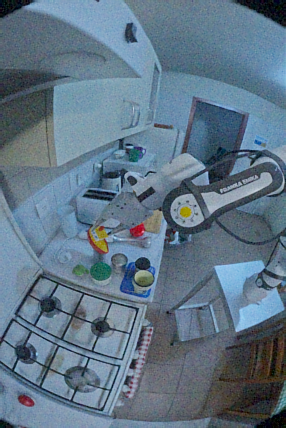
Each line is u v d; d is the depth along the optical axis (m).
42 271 0.673
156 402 0.521
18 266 0.509
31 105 0.190
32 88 0.141
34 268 0.612
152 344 1.038
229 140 3.700
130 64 0.096
